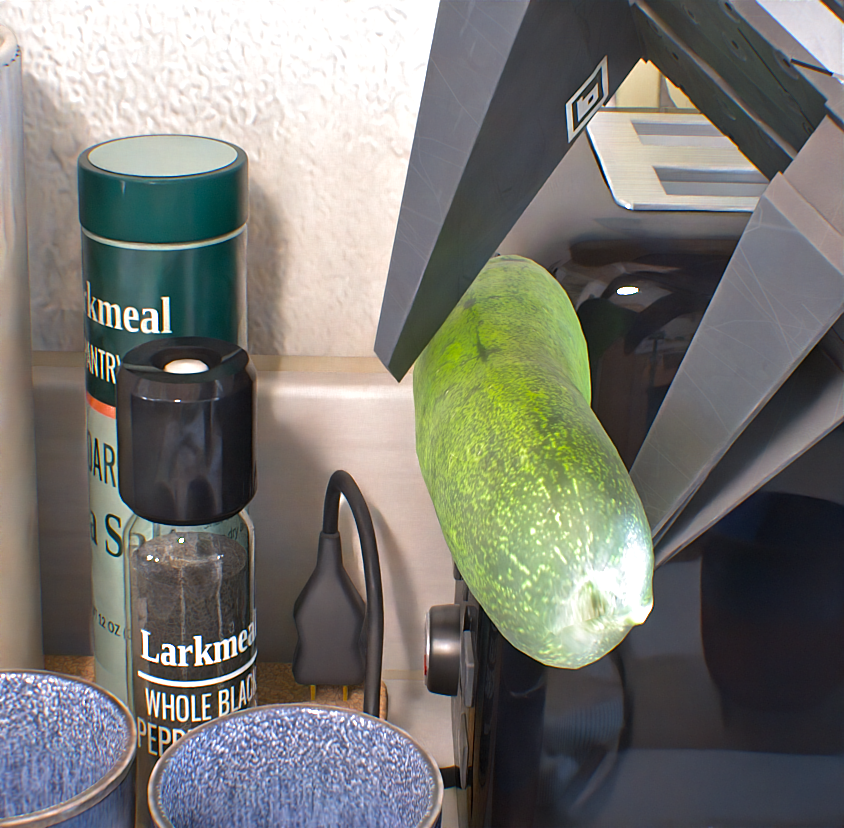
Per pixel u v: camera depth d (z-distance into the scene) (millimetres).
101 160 686
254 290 772
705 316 398
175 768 582
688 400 405
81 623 784
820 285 380
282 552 777
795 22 389
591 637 377
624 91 748
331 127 756
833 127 386
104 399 694
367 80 751
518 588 376
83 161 686
